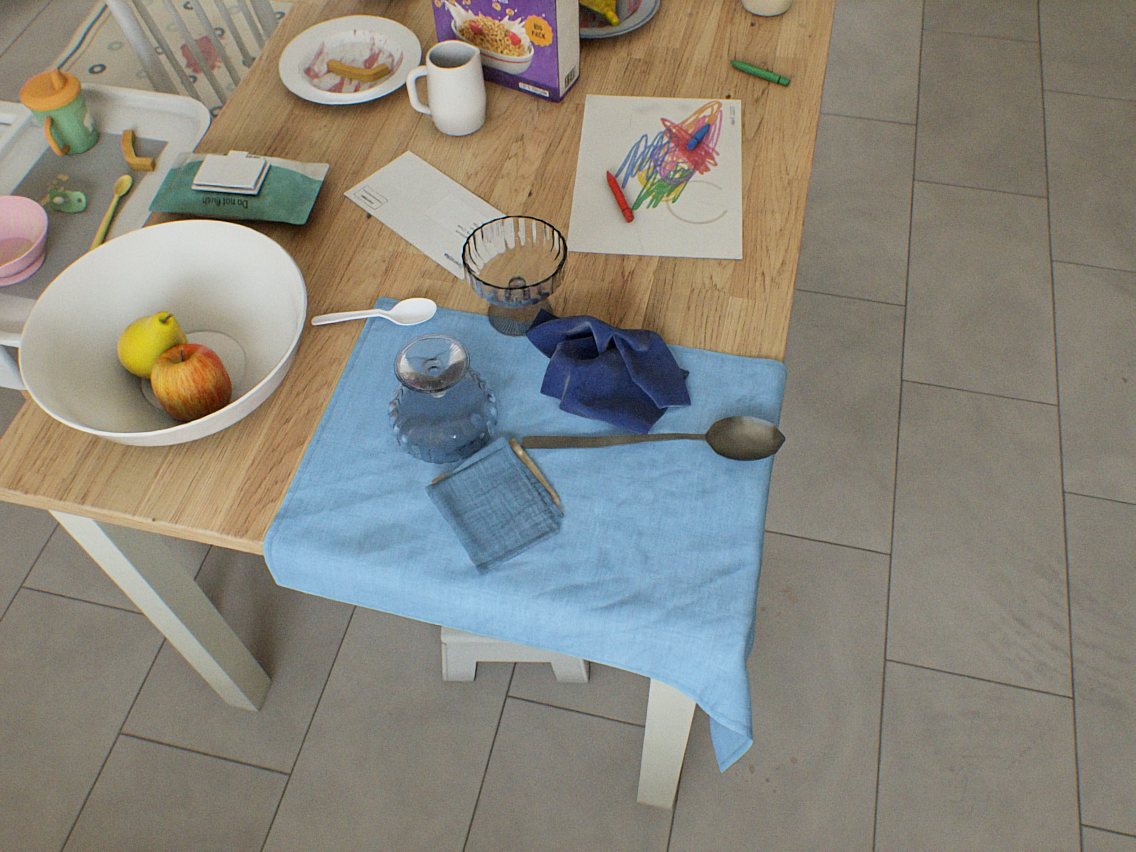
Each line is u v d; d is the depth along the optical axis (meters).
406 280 1.170
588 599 0.931
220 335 1.118
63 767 1.600
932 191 2.307
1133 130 2.410
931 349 2.042
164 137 1.364
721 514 0.979
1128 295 2.112
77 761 1.605
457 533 0.959
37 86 1.286
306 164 1.244
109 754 1.611
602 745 1.598
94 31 2.736
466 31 1.328
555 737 1.608
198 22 2.753
